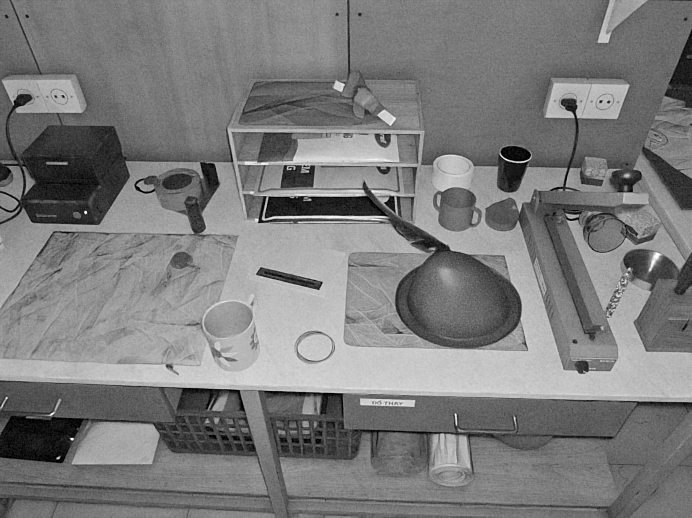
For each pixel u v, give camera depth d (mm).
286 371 921
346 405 976
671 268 1085
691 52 3173
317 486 1371
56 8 1161
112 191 1265
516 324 977
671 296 874
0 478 1389
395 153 1118
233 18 1163
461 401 951
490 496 1346
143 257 1139
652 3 1101
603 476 1379
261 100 1148
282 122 1076
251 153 1136
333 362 934
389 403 965
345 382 903
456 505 1525
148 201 1287
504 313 983
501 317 976
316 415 1256
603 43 1164
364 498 1348
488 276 962
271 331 986
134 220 1234
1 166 1326
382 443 1457
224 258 1134
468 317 939
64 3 1153
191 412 1265
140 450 1413
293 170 1179
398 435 1474
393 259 1127
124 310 1028
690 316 876
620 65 1196
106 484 1377
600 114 1244
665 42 1155
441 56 1202
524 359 934
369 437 1471
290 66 1234
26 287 1076
